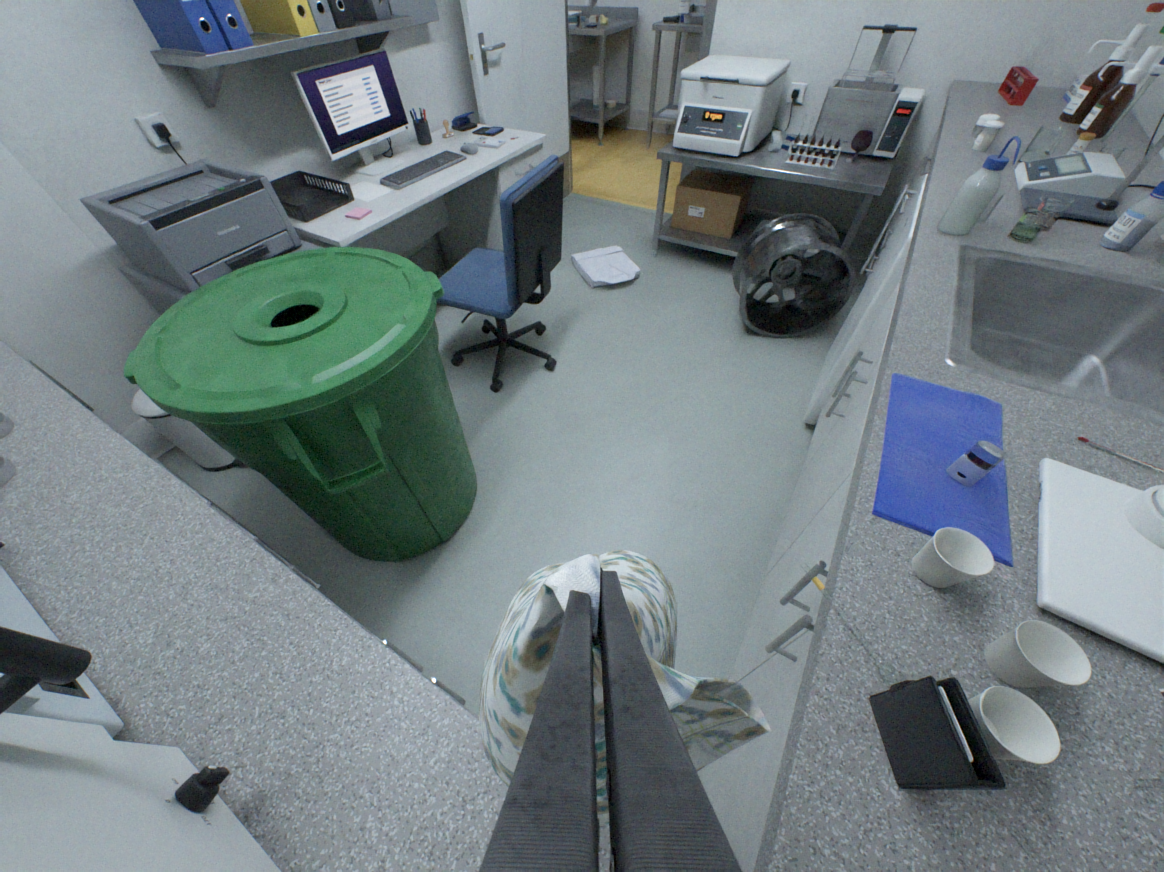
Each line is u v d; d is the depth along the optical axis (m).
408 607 1.445
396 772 0.432
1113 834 0.386
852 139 2.214
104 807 0.288
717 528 1.595
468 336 2.396
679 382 2.103
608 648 0.071
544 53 2.713
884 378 0.771
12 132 1.283
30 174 1.340
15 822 0.238
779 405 1.983
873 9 2.085
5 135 1.275
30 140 1.315
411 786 0.424
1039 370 1.015
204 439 1.711
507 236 1.493
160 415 1.571
